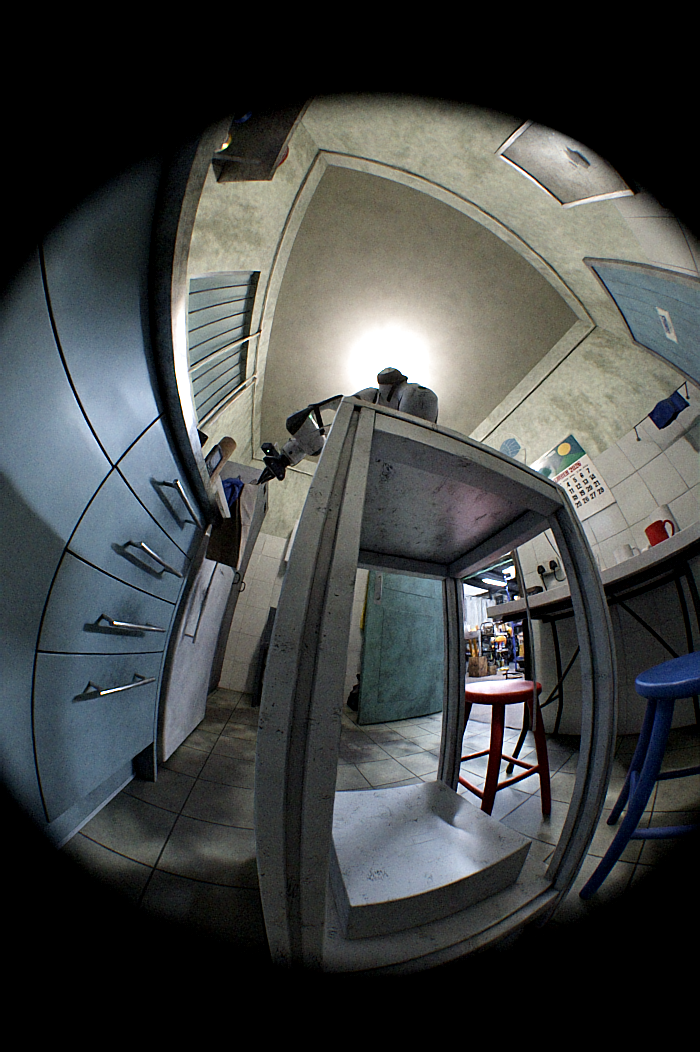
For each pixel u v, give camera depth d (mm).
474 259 663
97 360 74
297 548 117
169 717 347
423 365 1541
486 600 7527
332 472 151
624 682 429
